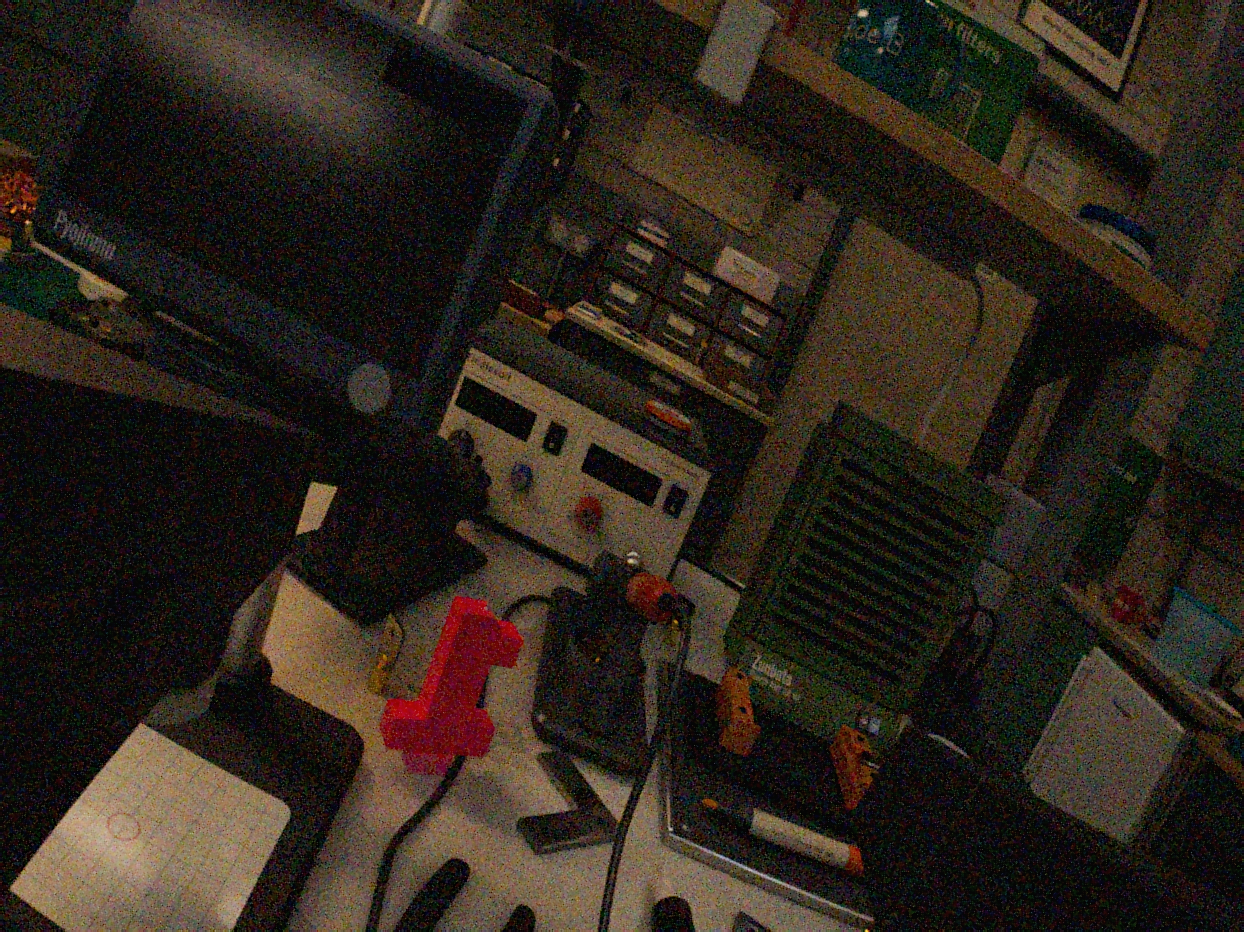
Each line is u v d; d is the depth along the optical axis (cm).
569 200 245.2
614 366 198.1
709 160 241.8
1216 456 225.3
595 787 44.7
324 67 19.8
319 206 19.9
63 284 67.8
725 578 89.2
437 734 38.0
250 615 32.7
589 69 63.1
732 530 270.5
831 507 63.2
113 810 25.2
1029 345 87.9
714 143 240.9
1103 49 231.4
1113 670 200.5
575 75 83.8
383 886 30.6
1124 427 81.7
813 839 46.0
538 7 80.0
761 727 57.2
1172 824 168.8
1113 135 235.8
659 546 69.4
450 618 37.2
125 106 19.1
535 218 246.1
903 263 254.4
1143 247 67.9
